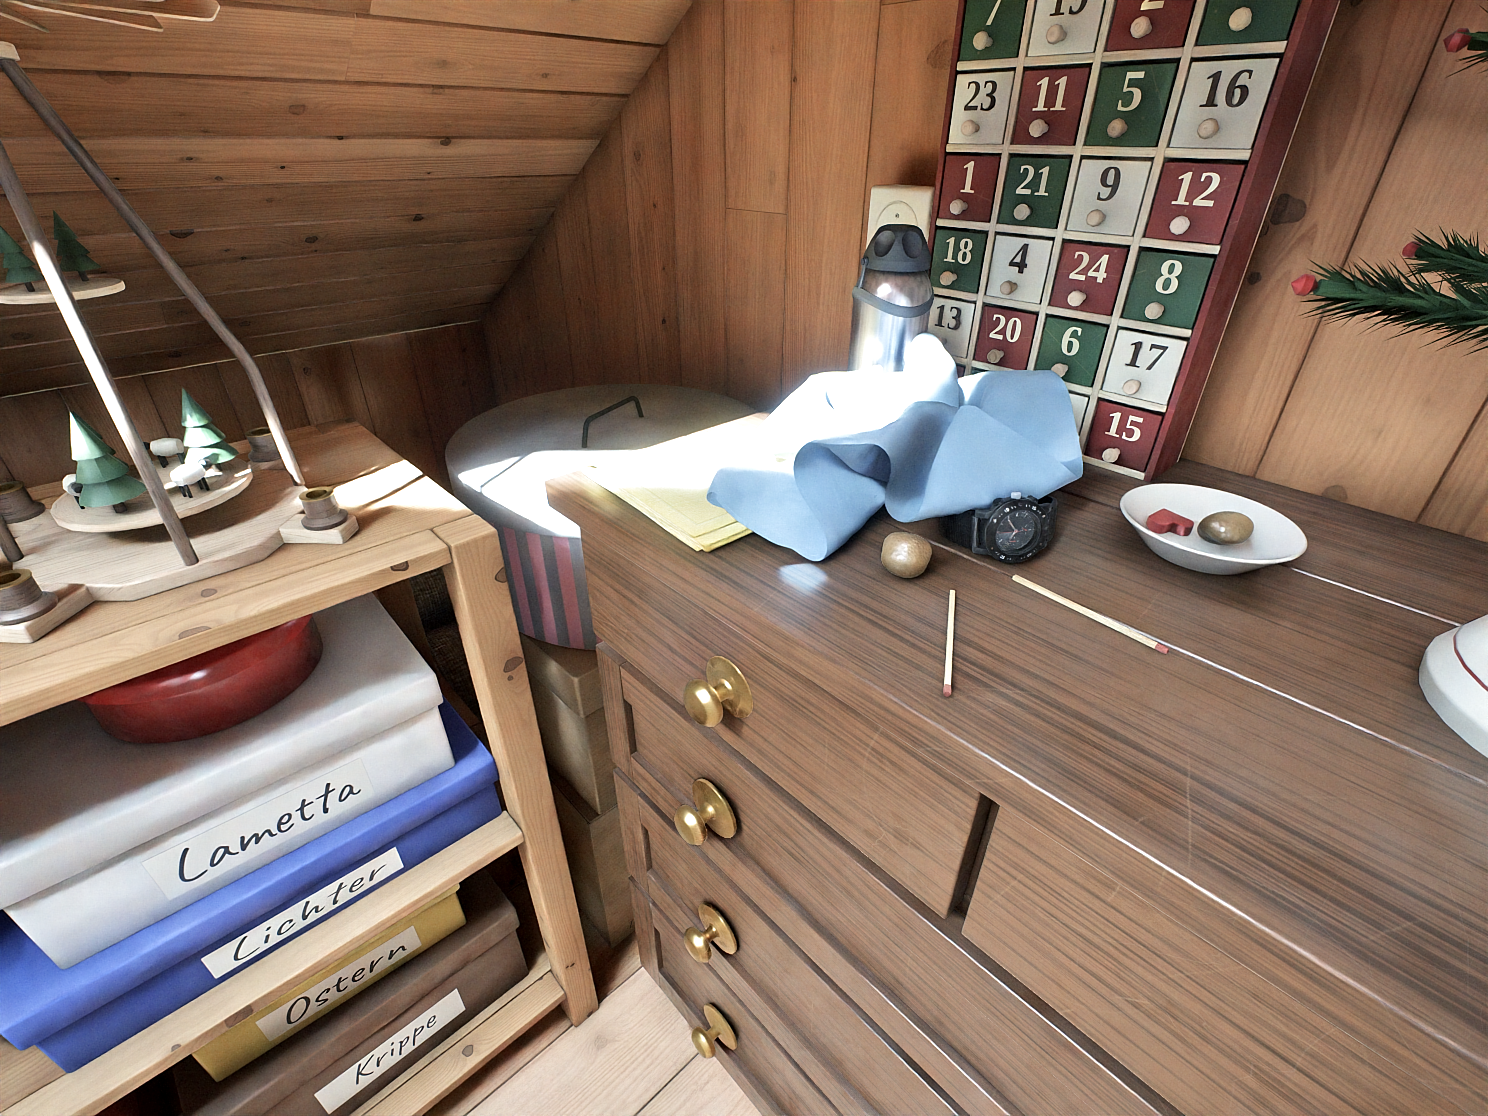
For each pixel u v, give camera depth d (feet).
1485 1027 0.698
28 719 1.878
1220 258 1.546
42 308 2.986
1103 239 1.706
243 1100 2.188
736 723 1.610
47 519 1.790
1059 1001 1.147
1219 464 1.935
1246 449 1.874
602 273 3.786
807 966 1.802
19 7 1.743
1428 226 1.475
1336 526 1.632
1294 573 1.450
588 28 2.612
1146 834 0.898
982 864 1.167
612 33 2.688
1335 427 1.717
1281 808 0.934
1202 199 1.533
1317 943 0.774
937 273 2.062
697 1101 2.895
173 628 1.469
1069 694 1.126
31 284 1.434
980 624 1.287
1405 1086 0.776
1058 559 1.490
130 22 1.526
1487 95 1.350
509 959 2.877
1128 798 0.947
